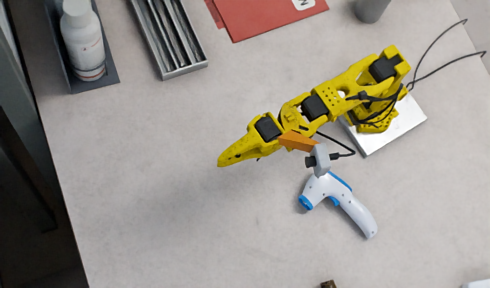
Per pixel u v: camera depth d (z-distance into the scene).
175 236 1.037
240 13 1.203
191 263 1.025
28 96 0.995
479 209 1.138
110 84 1.113
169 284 1.008
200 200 1.065
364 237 1.086
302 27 1.218
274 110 1.146
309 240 1.069
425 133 1.176
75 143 1.067
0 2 1.038
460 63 1.244
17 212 1.807
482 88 1.231
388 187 1.126
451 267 1.090
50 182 1.419
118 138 1.082
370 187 1.121
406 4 1.275
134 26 1.164
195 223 1.050
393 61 0.915
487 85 1.235
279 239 1.062
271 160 1.110
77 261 1.784
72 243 1.800
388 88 0.952
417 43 1.245
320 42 1.212
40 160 1.269
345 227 1.087
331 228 1.082
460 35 1.268
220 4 1.203
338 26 1.231
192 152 1.093
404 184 1.133
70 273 1.770
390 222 1.103
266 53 1.186
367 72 0.980
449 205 1.131
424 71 1.225
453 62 1.242
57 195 1.529
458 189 1.145
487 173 1.166
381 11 1.203
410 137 1.168
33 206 1.541
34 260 1.768
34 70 1.103
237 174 1.091
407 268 1.078
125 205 1.043
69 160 1.055
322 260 1.060
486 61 2.241
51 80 1.101
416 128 1.177
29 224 1.801
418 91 1.206
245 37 1.186
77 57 1.023
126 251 1.016
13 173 1.282
